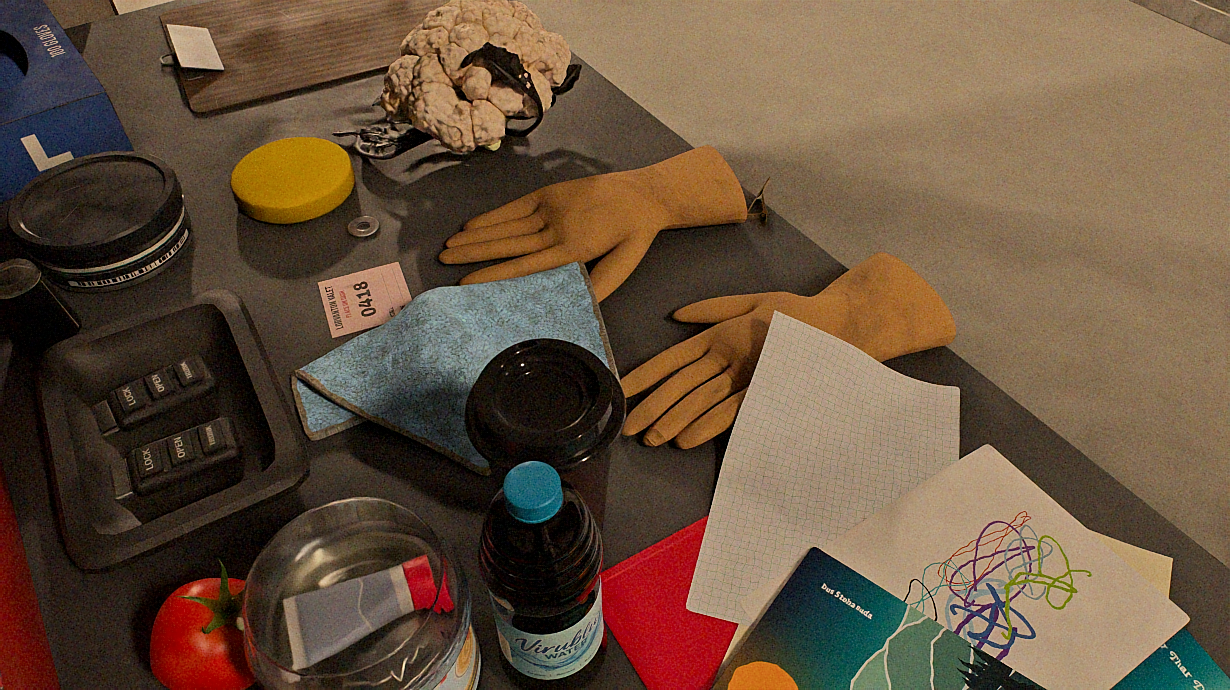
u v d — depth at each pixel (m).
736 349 0.602
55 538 0.540
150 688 0.478
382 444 0.588
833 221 2.119
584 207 0.696
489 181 0.782
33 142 0.748
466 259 0.698
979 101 2.475
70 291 0.687
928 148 2.322
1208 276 1.990
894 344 0.618
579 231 0.689
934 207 2.155
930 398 0.614
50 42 0.815
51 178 0.702
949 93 2.503
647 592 0.515
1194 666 0.485
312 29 0.959
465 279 0.680
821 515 0.549
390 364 0.603
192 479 0.563
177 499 0.553
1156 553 0.532
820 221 2.119
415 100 0.726
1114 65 2.607
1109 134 2.367
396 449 0.585
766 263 0.710
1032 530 0.542
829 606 0.507
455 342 0.599
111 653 0.491
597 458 0.428
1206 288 1.963
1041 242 2.068
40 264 0.673
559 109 0.860
